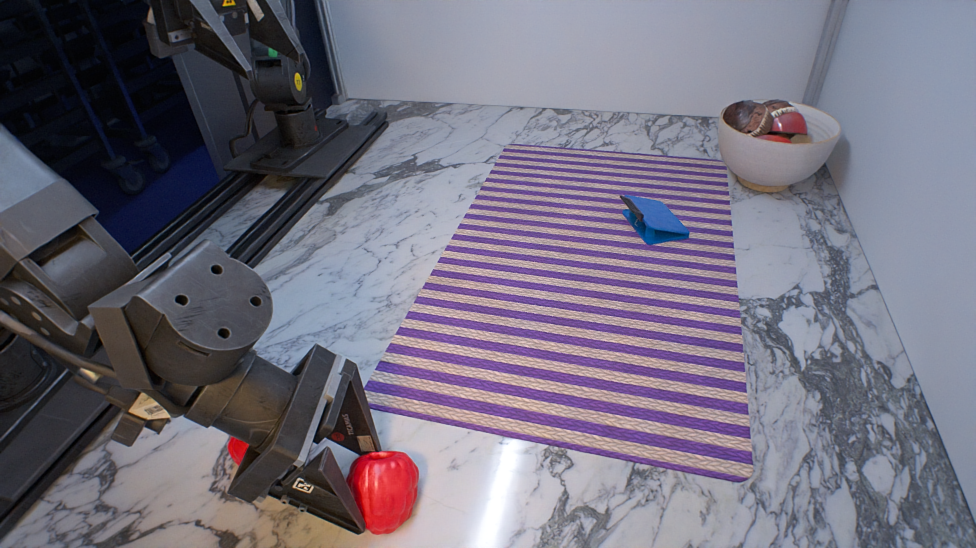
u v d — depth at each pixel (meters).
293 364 0.595
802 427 0.503
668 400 0.532
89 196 2.464
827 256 0.697
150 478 0.493
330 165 0.877
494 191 0.856
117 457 0.512
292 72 0.833
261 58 0.818
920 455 0.475
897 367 0.552
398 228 0.793
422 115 1.110
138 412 0.391
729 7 0.922
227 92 1.847
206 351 0.303
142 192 2.467
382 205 0.845
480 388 0.554
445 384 0.561
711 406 0.524
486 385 0.557
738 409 0.520
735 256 0.706
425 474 0.485
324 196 0.875
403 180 0.903
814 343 0.583
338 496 0.389
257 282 0.336
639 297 0.650
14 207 0.312
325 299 0.677
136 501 0.476
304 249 0.763
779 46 0.939
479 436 0.513
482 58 1.079
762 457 0.482
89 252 0.340
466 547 0.433
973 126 0.493
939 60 0.565
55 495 0.483
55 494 0.484
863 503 0.444
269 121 1.881
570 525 0.443
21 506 0.465
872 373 0.548
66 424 0.498
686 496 0.457
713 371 0.557
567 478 0.476
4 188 0.311
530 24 1.018
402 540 0.440
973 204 0.480
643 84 1.035
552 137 1.003
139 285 0.331
